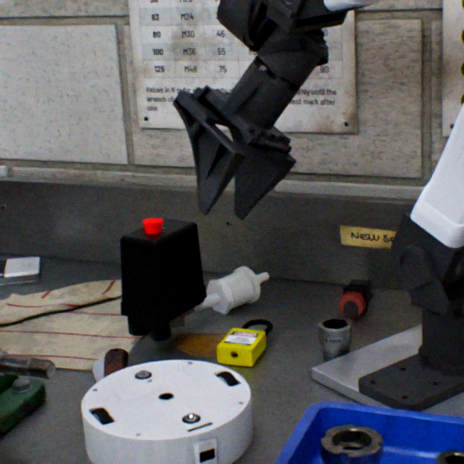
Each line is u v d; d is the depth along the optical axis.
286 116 1.260
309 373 1.020
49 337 1.147
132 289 1.081
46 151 1.427
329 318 1.054
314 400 0.964
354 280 1.194
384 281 1.224
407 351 1.024
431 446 0.851
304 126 1.254
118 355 1.050
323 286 1.245
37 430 0.943
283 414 0.942
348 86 1.217
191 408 0.877
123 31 1.325
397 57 1.189
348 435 0.832
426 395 0.912
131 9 1.304
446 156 0.899
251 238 1.280
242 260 1.294
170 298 1.080
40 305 1.229
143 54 1.315
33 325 1.184
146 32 1.305
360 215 1.212
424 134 1.207
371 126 1.225
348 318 1.146
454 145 0.889
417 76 1.186
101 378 1.016
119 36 1.334
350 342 1.035
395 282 1.218
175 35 1.289
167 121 1.329
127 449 0.840
